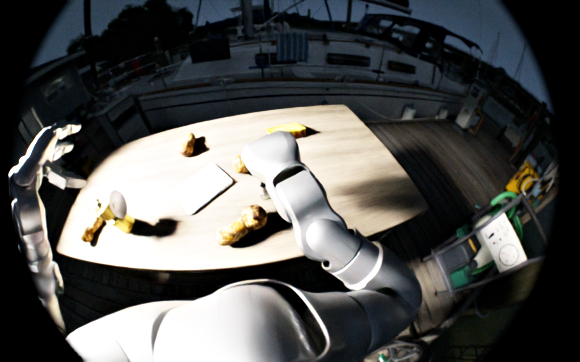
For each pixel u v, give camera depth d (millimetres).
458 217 1118
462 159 1698
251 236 346
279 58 1760
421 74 2566
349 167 479
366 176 453
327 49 2170
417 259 951
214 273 789
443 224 1106
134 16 13699
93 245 275
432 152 1801
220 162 507
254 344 50
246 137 591
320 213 166
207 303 77
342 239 151
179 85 2084
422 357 258
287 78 1904
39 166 70
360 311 85
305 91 2042
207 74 2258
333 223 159
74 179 144
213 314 68
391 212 369
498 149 1925
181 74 2287
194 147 566
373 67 2404
